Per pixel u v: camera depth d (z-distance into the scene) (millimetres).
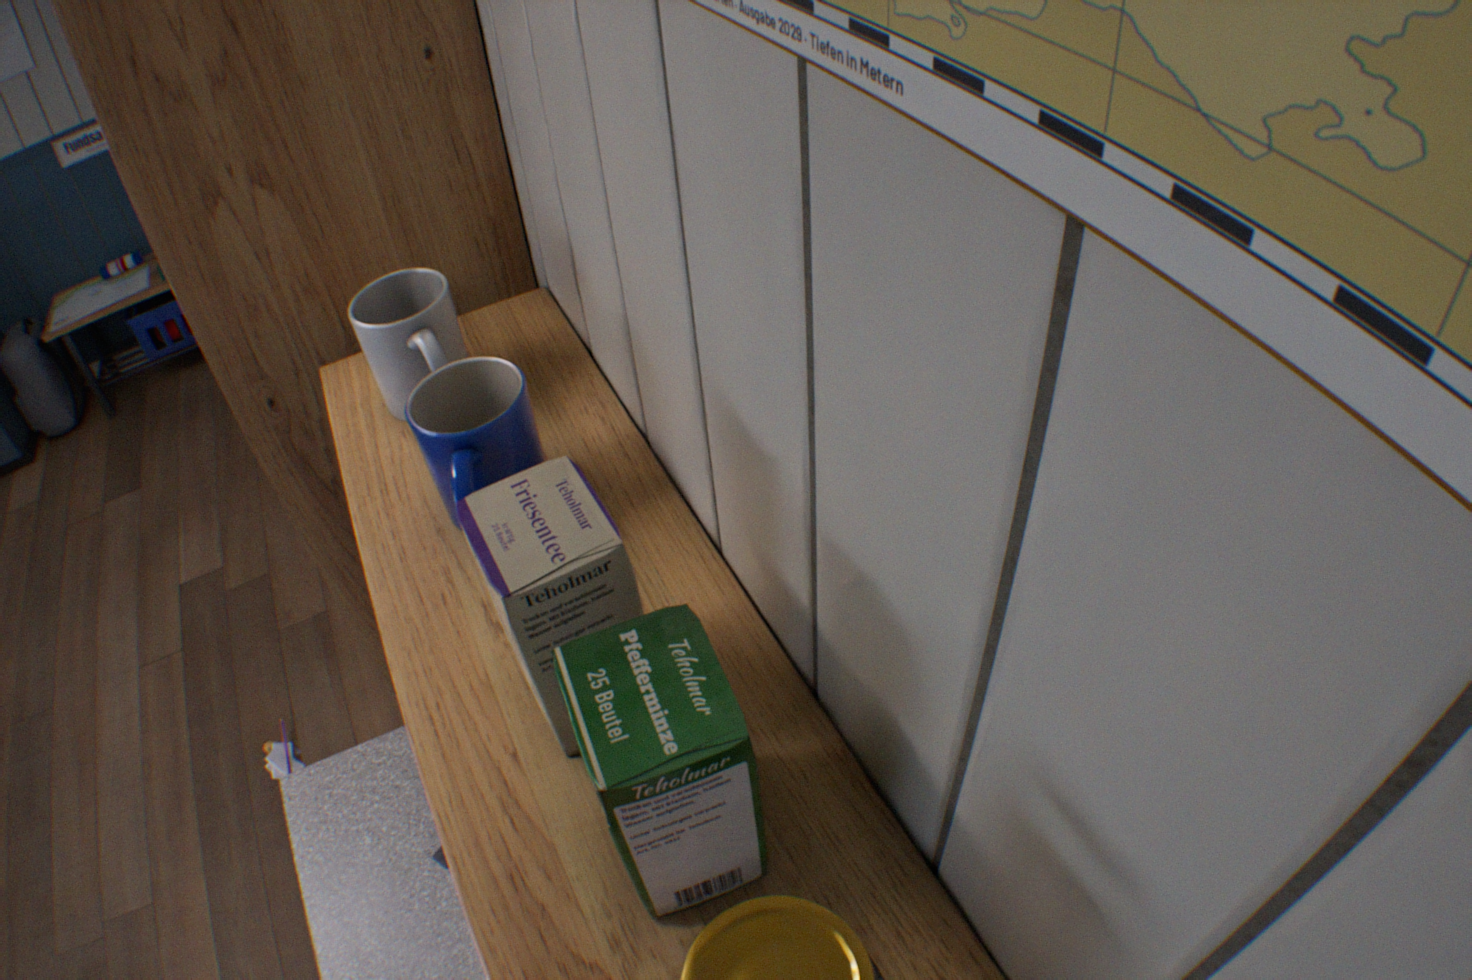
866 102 247
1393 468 138
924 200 241
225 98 630
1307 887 191
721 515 561
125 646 2349
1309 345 137
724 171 359
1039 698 283
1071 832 293
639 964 409
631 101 428
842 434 351
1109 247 184
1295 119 122
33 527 2734
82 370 2962
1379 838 163
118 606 2459
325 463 886
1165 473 194
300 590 2470
